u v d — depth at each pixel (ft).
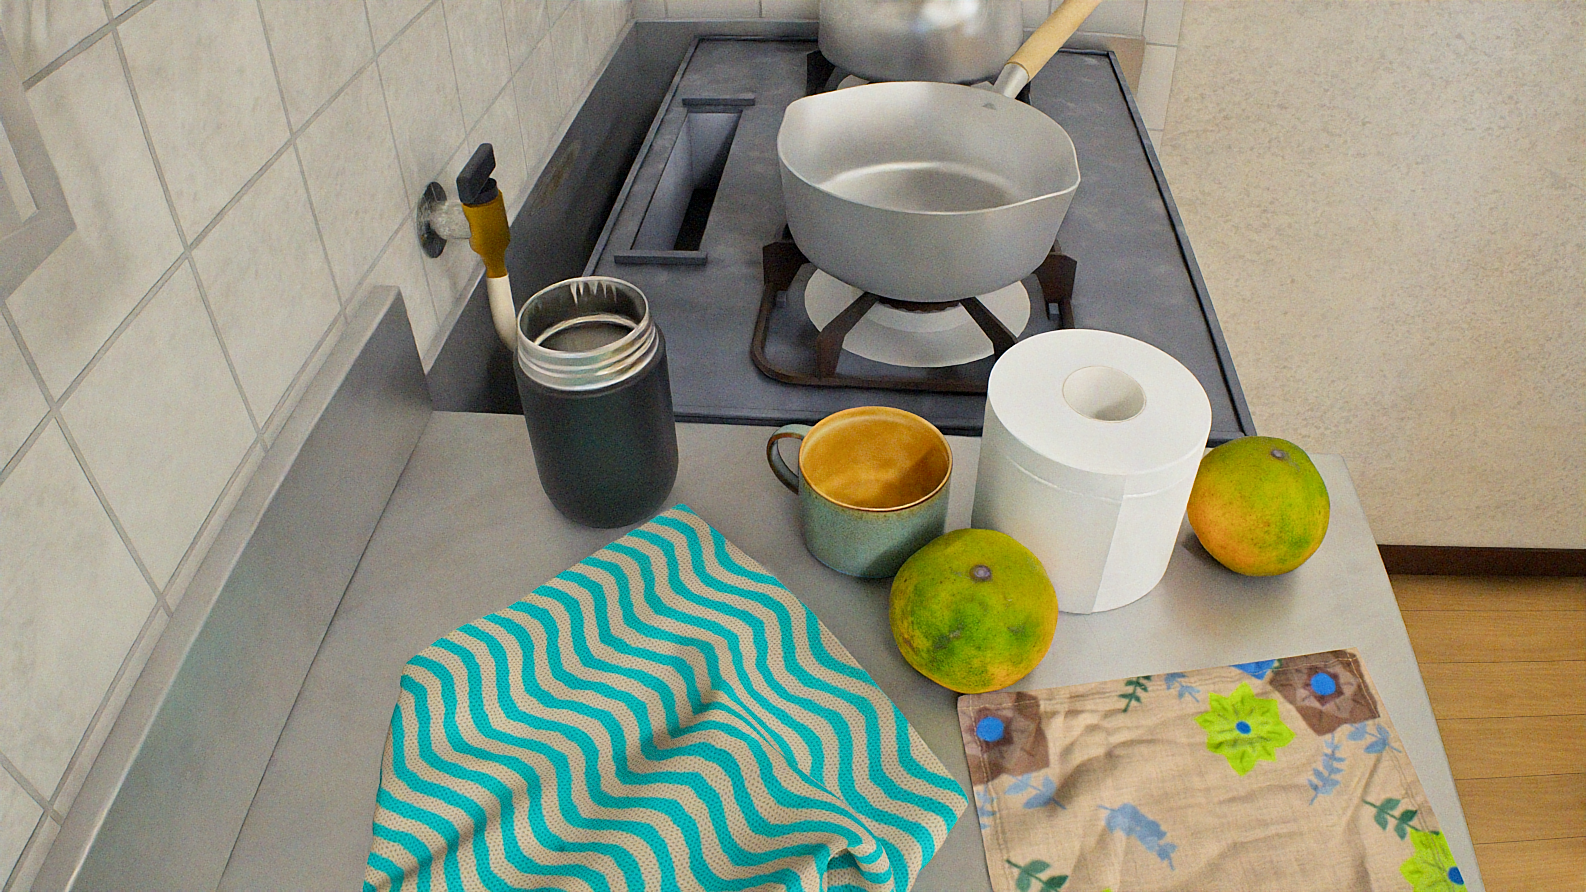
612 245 2.722
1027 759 1.586
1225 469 1.788
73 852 1.104
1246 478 1.753
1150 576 1.793
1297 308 4.471
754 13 3.840
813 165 2.493
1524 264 4.173
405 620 1.801
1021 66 2.495
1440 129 3.832
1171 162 4.091
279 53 1.586
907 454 1.983
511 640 1.764
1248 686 1.669
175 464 1.403
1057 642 1.758
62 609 1.157
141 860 1.218
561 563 1.902
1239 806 1.504
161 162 1.316
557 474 1.865
